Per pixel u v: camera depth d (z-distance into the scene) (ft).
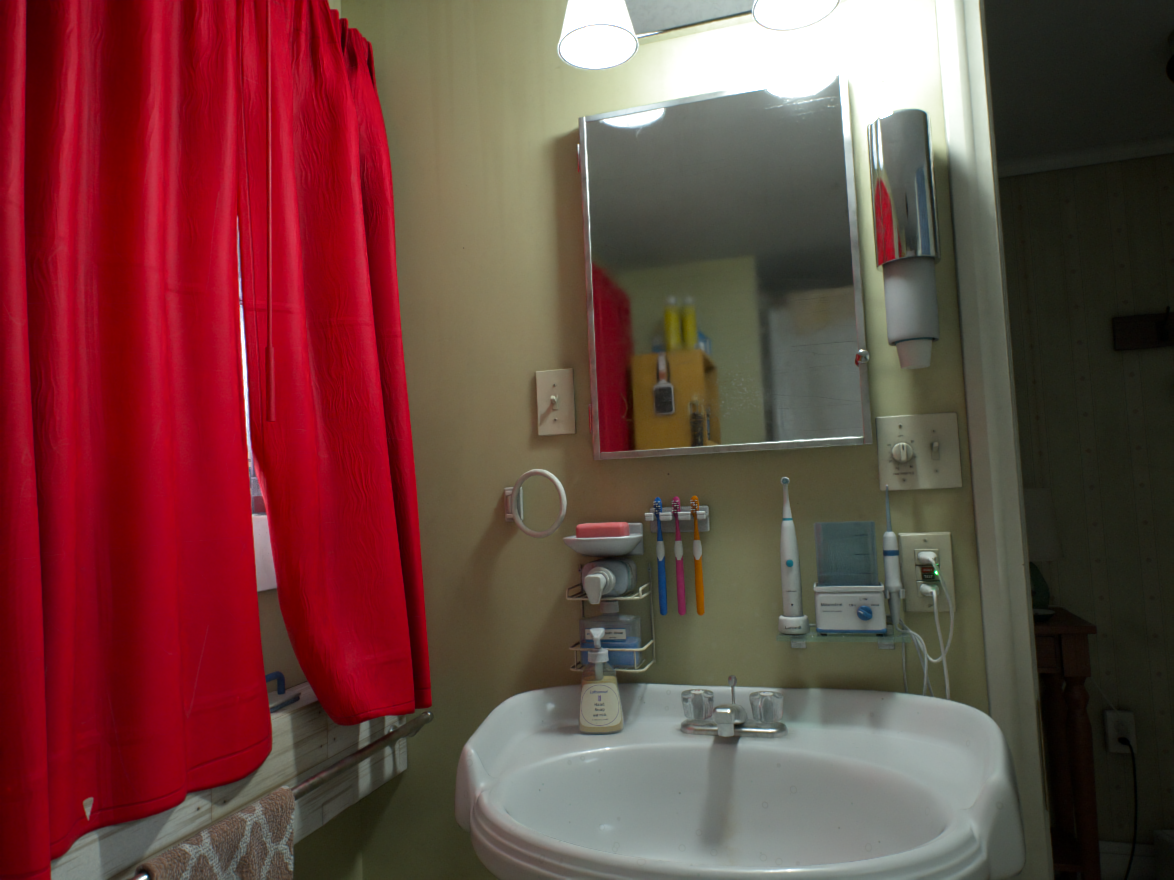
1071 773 6.831
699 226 4.189
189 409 3.274
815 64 4.136
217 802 3.209
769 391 4.039
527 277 4.556
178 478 3.193
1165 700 7.472
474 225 4.672
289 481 3.633
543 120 4.575
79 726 2.657
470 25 4.746
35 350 2.553
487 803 3.034
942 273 3.904
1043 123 7.287
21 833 2.184
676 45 4.362
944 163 3.927
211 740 3.167
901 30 4.018
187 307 3.323
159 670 2.823
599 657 3.907
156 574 2.853
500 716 3.808
